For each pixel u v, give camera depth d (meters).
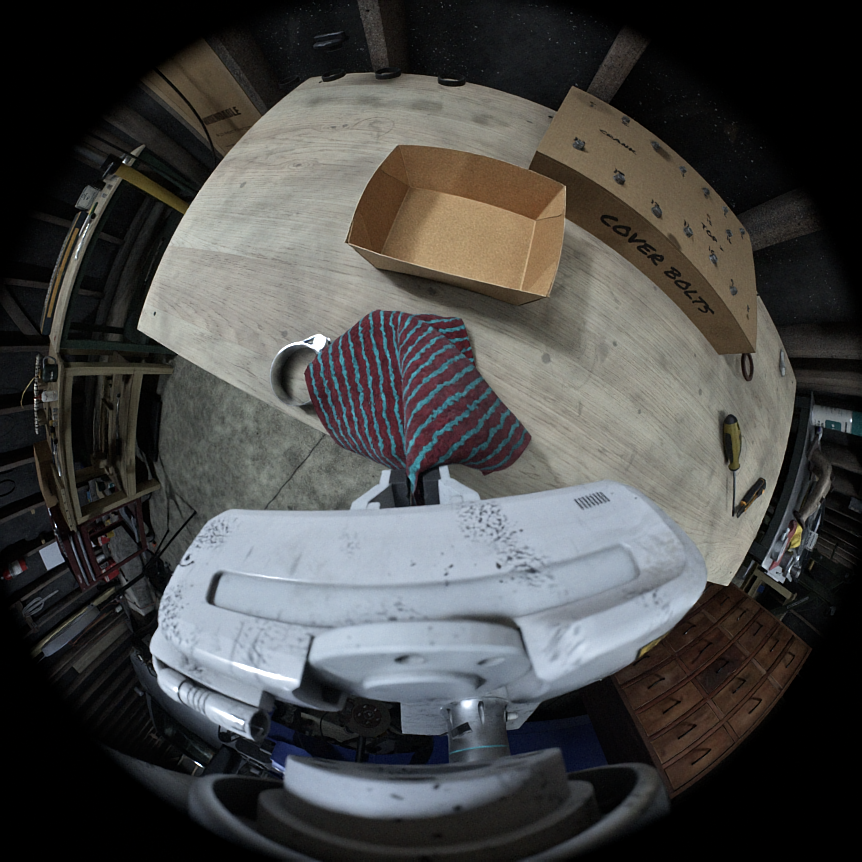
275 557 0.076
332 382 0.235
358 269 0.243
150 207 0.675
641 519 0.073
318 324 0.253
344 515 0.098
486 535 0.083
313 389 0.235
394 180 0.194
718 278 0.149
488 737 0.262
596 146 0.134
